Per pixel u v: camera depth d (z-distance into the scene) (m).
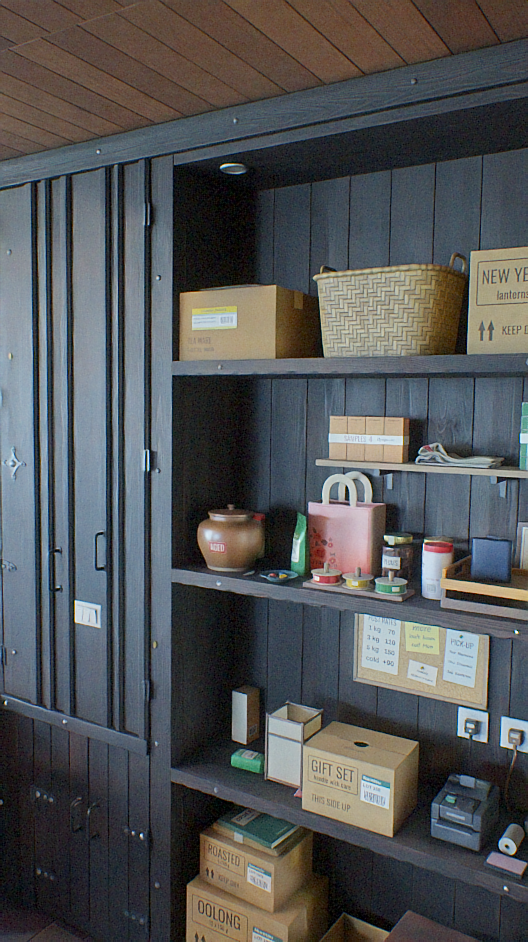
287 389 2.380
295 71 1.787
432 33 1.595
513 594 1.748
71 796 2.523
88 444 2.378
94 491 2.377
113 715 2.397
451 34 1.598
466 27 1.567
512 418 2.022
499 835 1.948
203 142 2.055
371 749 2.033
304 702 2.421
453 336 1.954
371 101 1.795
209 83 1.861
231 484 2.480
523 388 2.008
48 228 2.398
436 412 2.131
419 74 1.730
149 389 2.231
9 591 2.622
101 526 2.349
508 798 2.093
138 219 2.214
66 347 2.379
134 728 2.353
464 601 1.810
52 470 2.466
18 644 2.615
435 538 2.082
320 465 2.336
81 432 2.391
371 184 2.189
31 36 1.631
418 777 2.231
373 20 1.544
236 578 2.117
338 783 2.004
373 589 1.962
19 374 2.524
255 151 2.012
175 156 2.132
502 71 1.634
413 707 2.225
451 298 1.900
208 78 1.832
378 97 1.785
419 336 1.847
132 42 1.653
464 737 2.149
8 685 2.657
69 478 2.416
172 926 2.338
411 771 2.040
